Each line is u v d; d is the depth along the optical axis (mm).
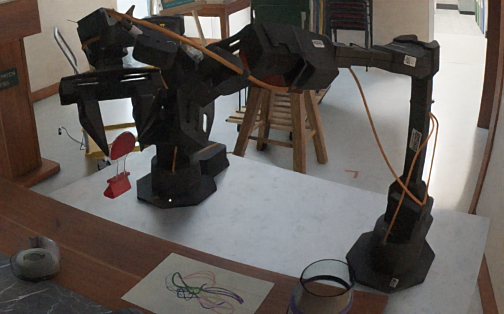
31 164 2819
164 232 954
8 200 893
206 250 858
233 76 484
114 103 4015
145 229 979
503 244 810
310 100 2247
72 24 4632
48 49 4431
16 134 2724
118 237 720
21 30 2625
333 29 4125
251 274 557
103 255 677
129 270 629
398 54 500
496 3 1807
